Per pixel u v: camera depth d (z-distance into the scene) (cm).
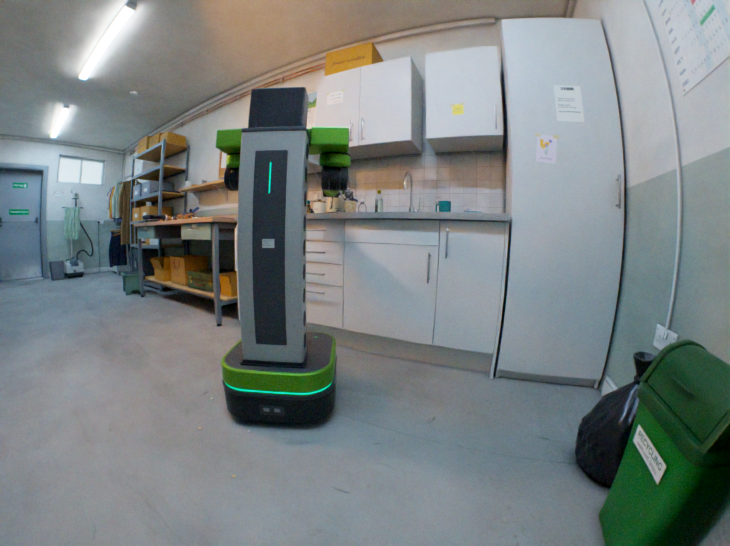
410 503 65.6
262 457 81.2
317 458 83.8
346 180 116.2
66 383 93.1
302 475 75.3
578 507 53.6
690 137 53.4
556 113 115.5
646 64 68.9
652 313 79.8
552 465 73.3
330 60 196.2
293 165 94.0
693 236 57.1
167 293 310.7
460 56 154.3
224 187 303.9
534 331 130.4
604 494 55.0
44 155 304.0
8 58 100.9
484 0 148.1
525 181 126.8
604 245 112.2
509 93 124.7
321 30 196.9
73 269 357.4
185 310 246.4
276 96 92.1
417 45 195.9
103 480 52.7
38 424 60.7
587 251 116.3
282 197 94.7
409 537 54.0
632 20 67.7
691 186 56.6
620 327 106.1
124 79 218.5
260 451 84.0
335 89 195.3
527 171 125.8
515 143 126.7
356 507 64.2
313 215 177.2
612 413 62.7
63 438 61.0
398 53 203.5
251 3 155.7
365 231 166.9
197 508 55.4
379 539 53.6
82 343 139.4
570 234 119.4
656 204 79.4
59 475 45.8
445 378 144.0
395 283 161.5
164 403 101.2
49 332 141.9
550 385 127.8
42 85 167.6
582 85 107.2
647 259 86.8
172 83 252.0
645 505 31.3
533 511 56.7
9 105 166.4
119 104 269.2
